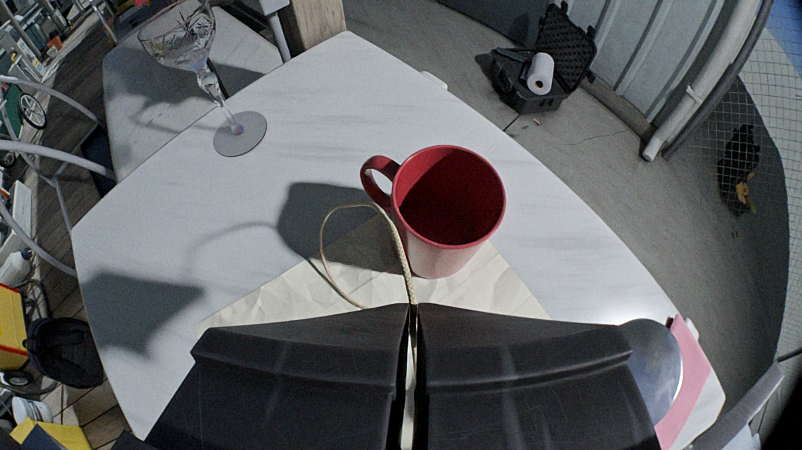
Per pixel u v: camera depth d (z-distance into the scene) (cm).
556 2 122.6
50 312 111.7
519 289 25.0
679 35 70.3
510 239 27.4
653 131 112.8
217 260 30.0
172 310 27.6
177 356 25.1
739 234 77.6
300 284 27.9
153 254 31.1
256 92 41.8
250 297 27.7
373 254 28.6
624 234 101.3
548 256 26.0
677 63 79.9
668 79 89.9
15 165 192.1
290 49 49.1
